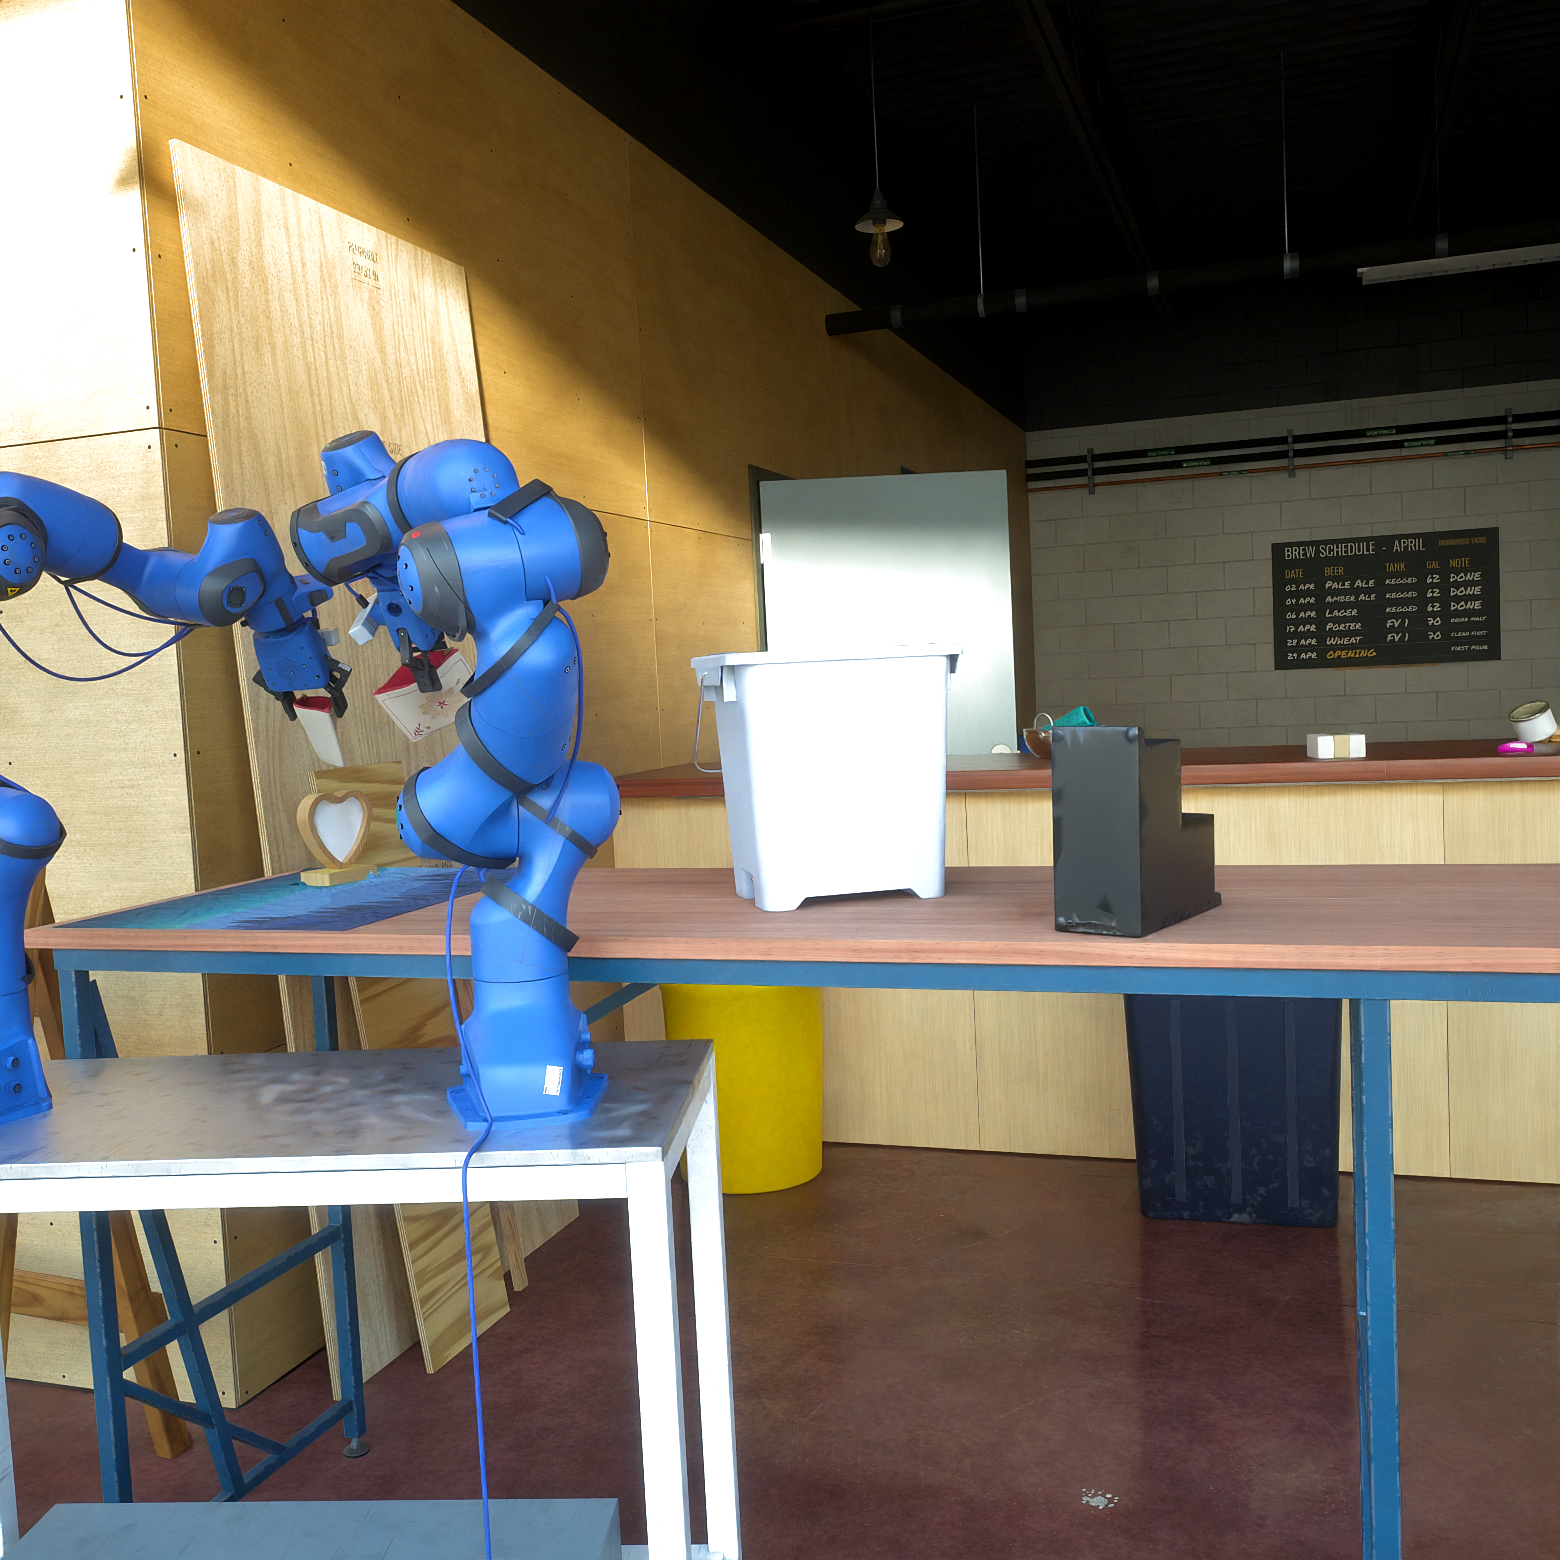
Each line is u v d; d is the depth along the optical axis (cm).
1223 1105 363.2
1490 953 152.3
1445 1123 387.7
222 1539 192.0
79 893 297.1
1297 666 1101.2
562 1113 166.1
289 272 314.1
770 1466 264.6
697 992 399.3
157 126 283.0
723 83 563.6
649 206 496.0
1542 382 1035.4
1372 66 751.7
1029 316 1144.7
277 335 308.4
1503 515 1050.2
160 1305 275.7
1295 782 382.5
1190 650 1126.7
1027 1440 269.1
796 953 176.9
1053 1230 367.5
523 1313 334.5
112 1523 197.0
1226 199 951.7
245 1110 176.3
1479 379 1048.0
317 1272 296.3
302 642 228.0
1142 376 1121.4
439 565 148.8
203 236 289.8
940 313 658.3
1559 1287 321.1
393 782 328.9
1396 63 748.2
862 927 182.4
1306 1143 358.9
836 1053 440.8
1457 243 589.6
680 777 442.2
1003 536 586.1
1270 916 175.9
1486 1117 384.4
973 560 586.5
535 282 421.1
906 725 199.1
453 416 370.5
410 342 355.2
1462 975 154.1
